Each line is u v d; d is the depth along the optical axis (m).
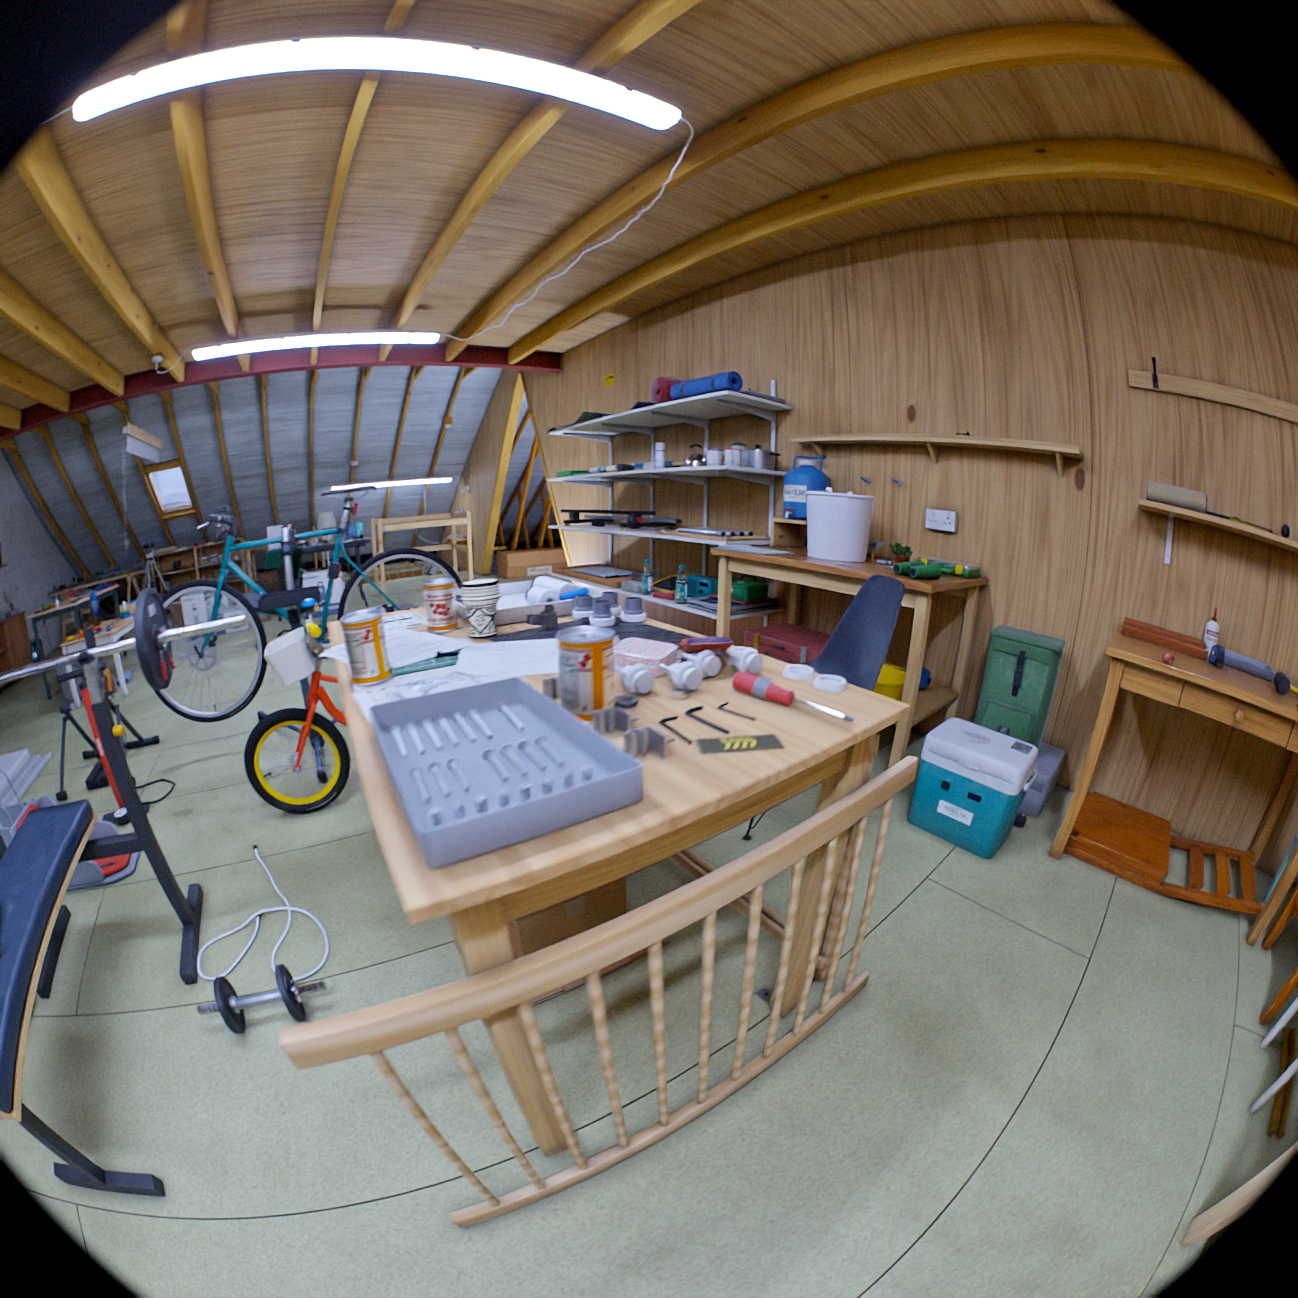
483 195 1.388
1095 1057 0.593
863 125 0.969
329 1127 0.564
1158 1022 0.582
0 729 1.599
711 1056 0.846
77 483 3.279
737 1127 0.677
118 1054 0.458
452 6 0.407
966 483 1.886
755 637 2.419
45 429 2.293
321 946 1.026
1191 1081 0.366
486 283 2.600
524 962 0.446
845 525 2.003
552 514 8.942
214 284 1.401
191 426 3.921
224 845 1.316
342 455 5.788
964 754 1.413
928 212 1.447
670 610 3.775
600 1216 0.497
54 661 0.614
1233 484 0.884
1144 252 0.816
